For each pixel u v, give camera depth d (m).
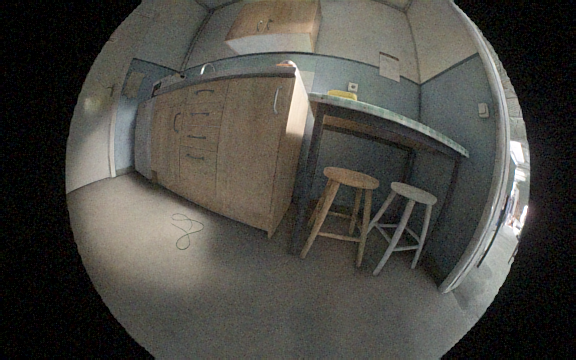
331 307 0.387
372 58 0.925
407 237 0.877
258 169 0.703
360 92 1.028
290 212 1.139
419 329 0.162
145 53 0.529
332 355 0.173
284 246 0.734
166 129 0.781
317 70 1.047
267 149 0.675
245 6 0.689
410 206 0.533
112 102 0.420
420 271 0.521
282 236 0.819
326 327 0.295
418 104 0.931
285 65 0.587
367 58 0.936
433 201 0.478
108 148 0.539
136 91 0.683
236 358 0.124
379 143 1.086
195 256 0.485
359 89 1.023
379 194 1.167
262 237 0.772
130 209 0.504
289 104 0.617
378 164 1.121
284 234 0.843
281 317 0.328
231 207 0.857
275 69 0.554
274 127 0.649
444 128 0.625
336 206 1.248
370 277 0.544
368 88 1.006
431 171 0.771
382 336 0.210
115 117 0.531
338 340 0.235
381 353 0.130
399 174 1.100
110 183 0.551
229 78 0.634
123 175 0.808
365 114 0.502
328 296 0.442
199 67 1.202
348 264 0.644
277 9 0.681
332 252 0.735
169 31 0.632
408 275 0.515
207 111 0.692
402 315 0.279
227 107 0.668
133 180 0.833
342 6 0.786
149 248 0.373
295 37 0.806
